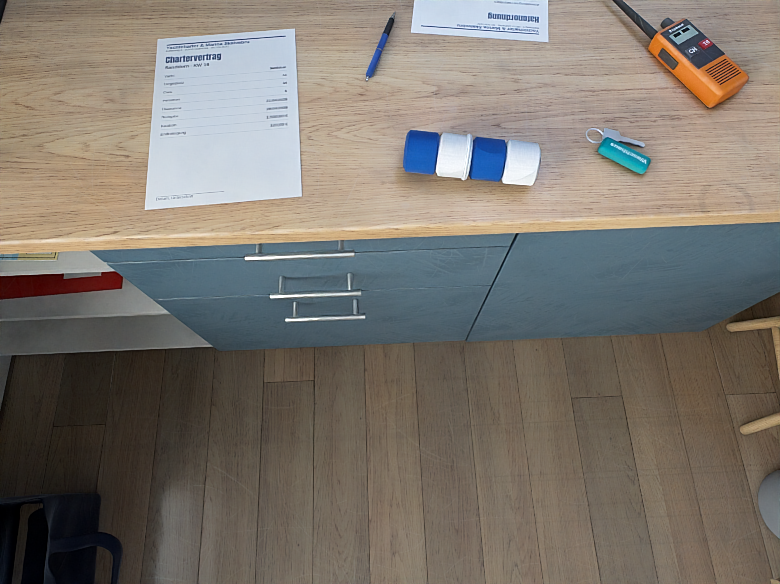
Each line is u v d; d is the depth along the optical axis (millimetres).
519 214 707
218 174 729
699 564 1407
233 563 1412
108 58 803
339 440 1522
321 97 776
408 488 1476
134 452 1513
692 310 1329
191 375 1590
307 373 1590
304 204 714
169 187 723
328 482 1482
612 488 1474
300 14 832
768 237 931
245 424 1539
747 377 1580
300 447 1516
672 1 839
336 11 834
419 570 1404
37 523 1446
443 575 1400
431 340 1492
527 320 1348
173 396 1568
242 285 1035
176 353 1613
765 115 761
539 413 1546
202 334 1338
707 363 1596
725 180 724
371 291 1099
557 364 1597
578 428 1532
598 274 1064
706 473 1487
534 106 769
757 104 768
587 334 1505
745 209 708
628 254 975
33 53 807
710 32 816
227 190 720
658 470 1490
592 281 1101
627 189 720
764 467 1491
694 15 828
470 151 680
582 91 778
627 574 1400
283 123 759
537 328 1423
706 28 819
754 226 886
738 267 1062
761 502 1444
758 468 1491
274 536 1435
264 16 831
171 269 948
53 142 750
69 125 760
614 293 1179
